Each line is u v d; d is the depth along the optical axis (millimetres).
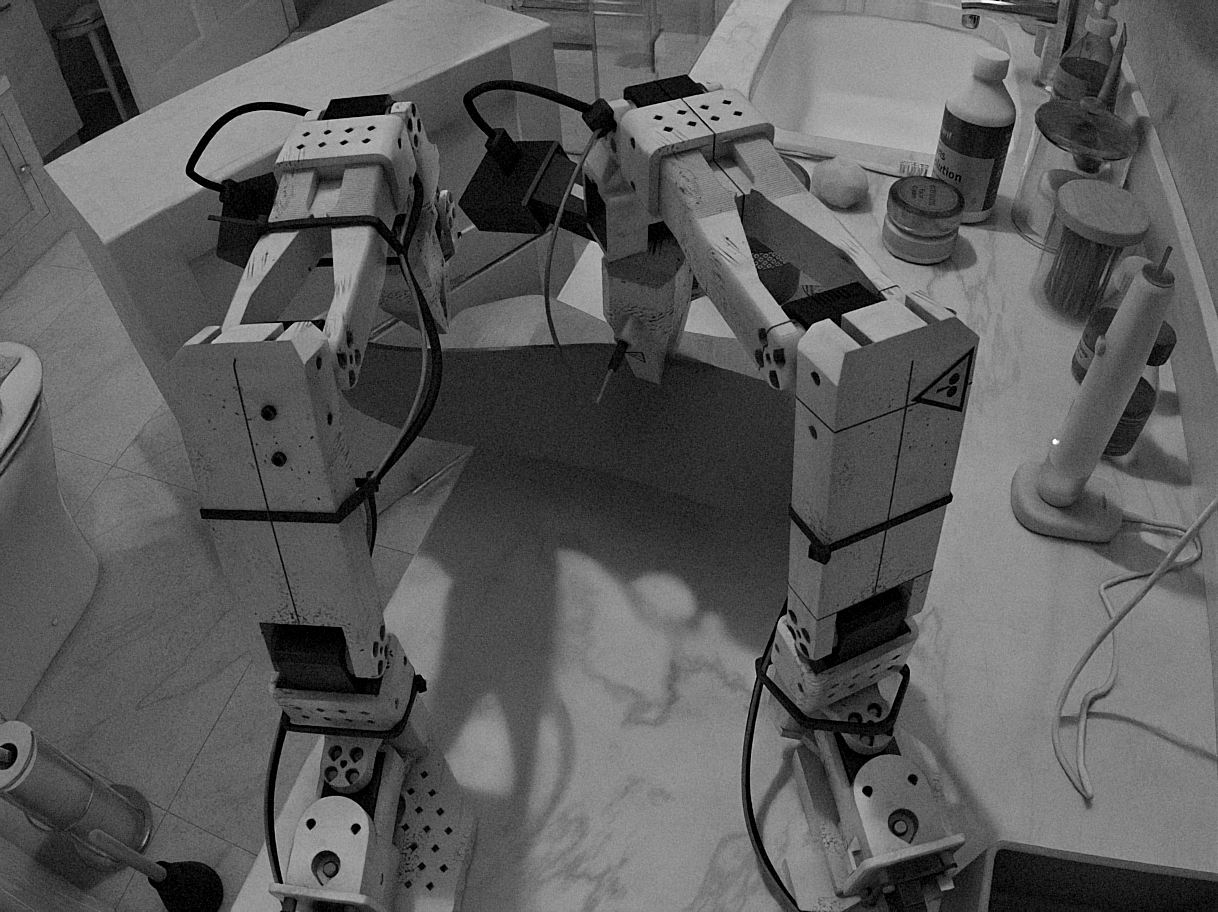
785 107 1144
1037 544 492
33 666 1378
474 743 433
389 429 1534
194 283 1092
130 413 1861
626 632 473
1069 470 464
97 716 1353
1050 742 409
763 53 963
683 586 490
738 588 487
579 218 393
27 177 2236
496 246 1478
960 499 518
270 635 324
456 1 1396
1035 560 484
